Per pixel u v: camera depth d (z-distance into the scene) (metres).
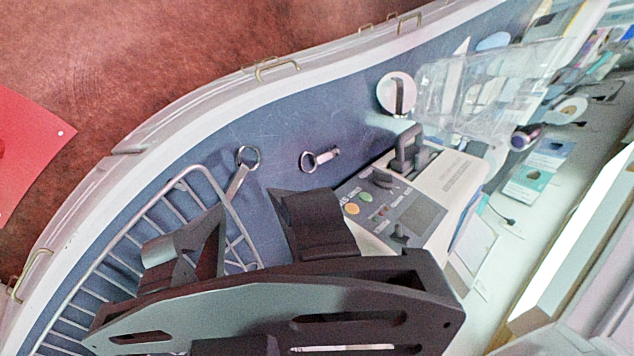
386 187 0.103
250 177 0.164
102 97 0.401
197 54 0.239
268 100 0.086
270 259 0.265
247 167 0.149
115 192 0.154
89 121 0.483
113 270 0.217
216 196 0.178
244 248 0.240
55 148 0.528
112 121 0.510
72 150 0.568
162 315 0.062
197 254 0.231
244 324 0.054
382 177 0.100
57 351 0.283
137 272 0.196
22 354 0.263
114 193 0.155
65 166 0.615
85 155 0.604
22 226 0.746
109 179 0.277
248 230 0.219
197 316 0.057
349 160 0.134
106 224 0.175
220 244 0.116
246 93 0.085
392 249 0.112
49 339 0.261
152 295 0.085
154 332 0.112
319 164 0.148
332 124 0.093
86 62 0.224
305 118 0.097
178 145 0.129
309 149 0.132
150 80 0.365
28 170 0.558
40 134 0.452
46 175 0.615
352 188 0.144
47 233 0.549
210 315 0.055
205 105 0.184
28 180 0.592
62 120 0.436
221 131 0.121
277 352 0.055
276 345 0.054
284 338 0.053
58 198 0.716
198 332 0.064
